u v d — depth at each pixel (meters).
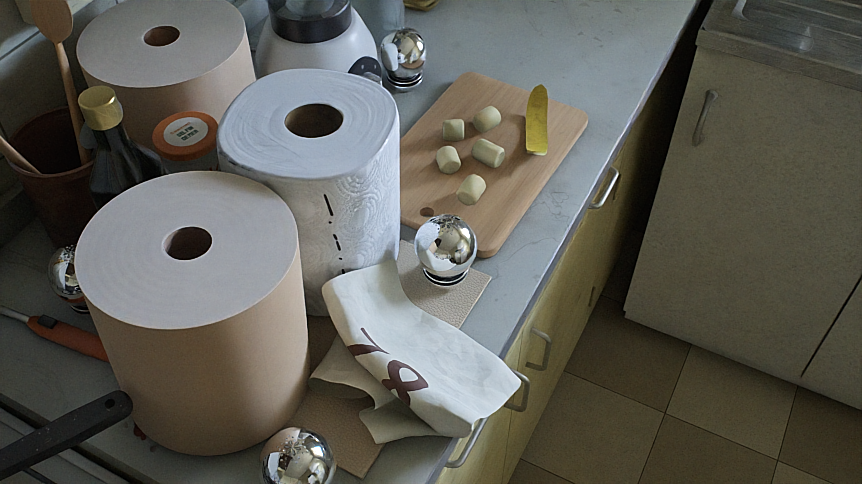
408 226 1.022
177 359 0.689
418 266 0.974
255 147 0.804
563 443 1.792
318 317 0.925
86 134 0.827
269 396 0.777
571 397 1.867
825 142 1.355
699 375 1.903
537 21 1.312
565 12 1.329
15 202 0.995
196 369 0.701
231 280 0.697
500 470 1.482
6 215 0.990
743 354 1.796
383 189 0.840
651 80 1.212
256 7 1.293
